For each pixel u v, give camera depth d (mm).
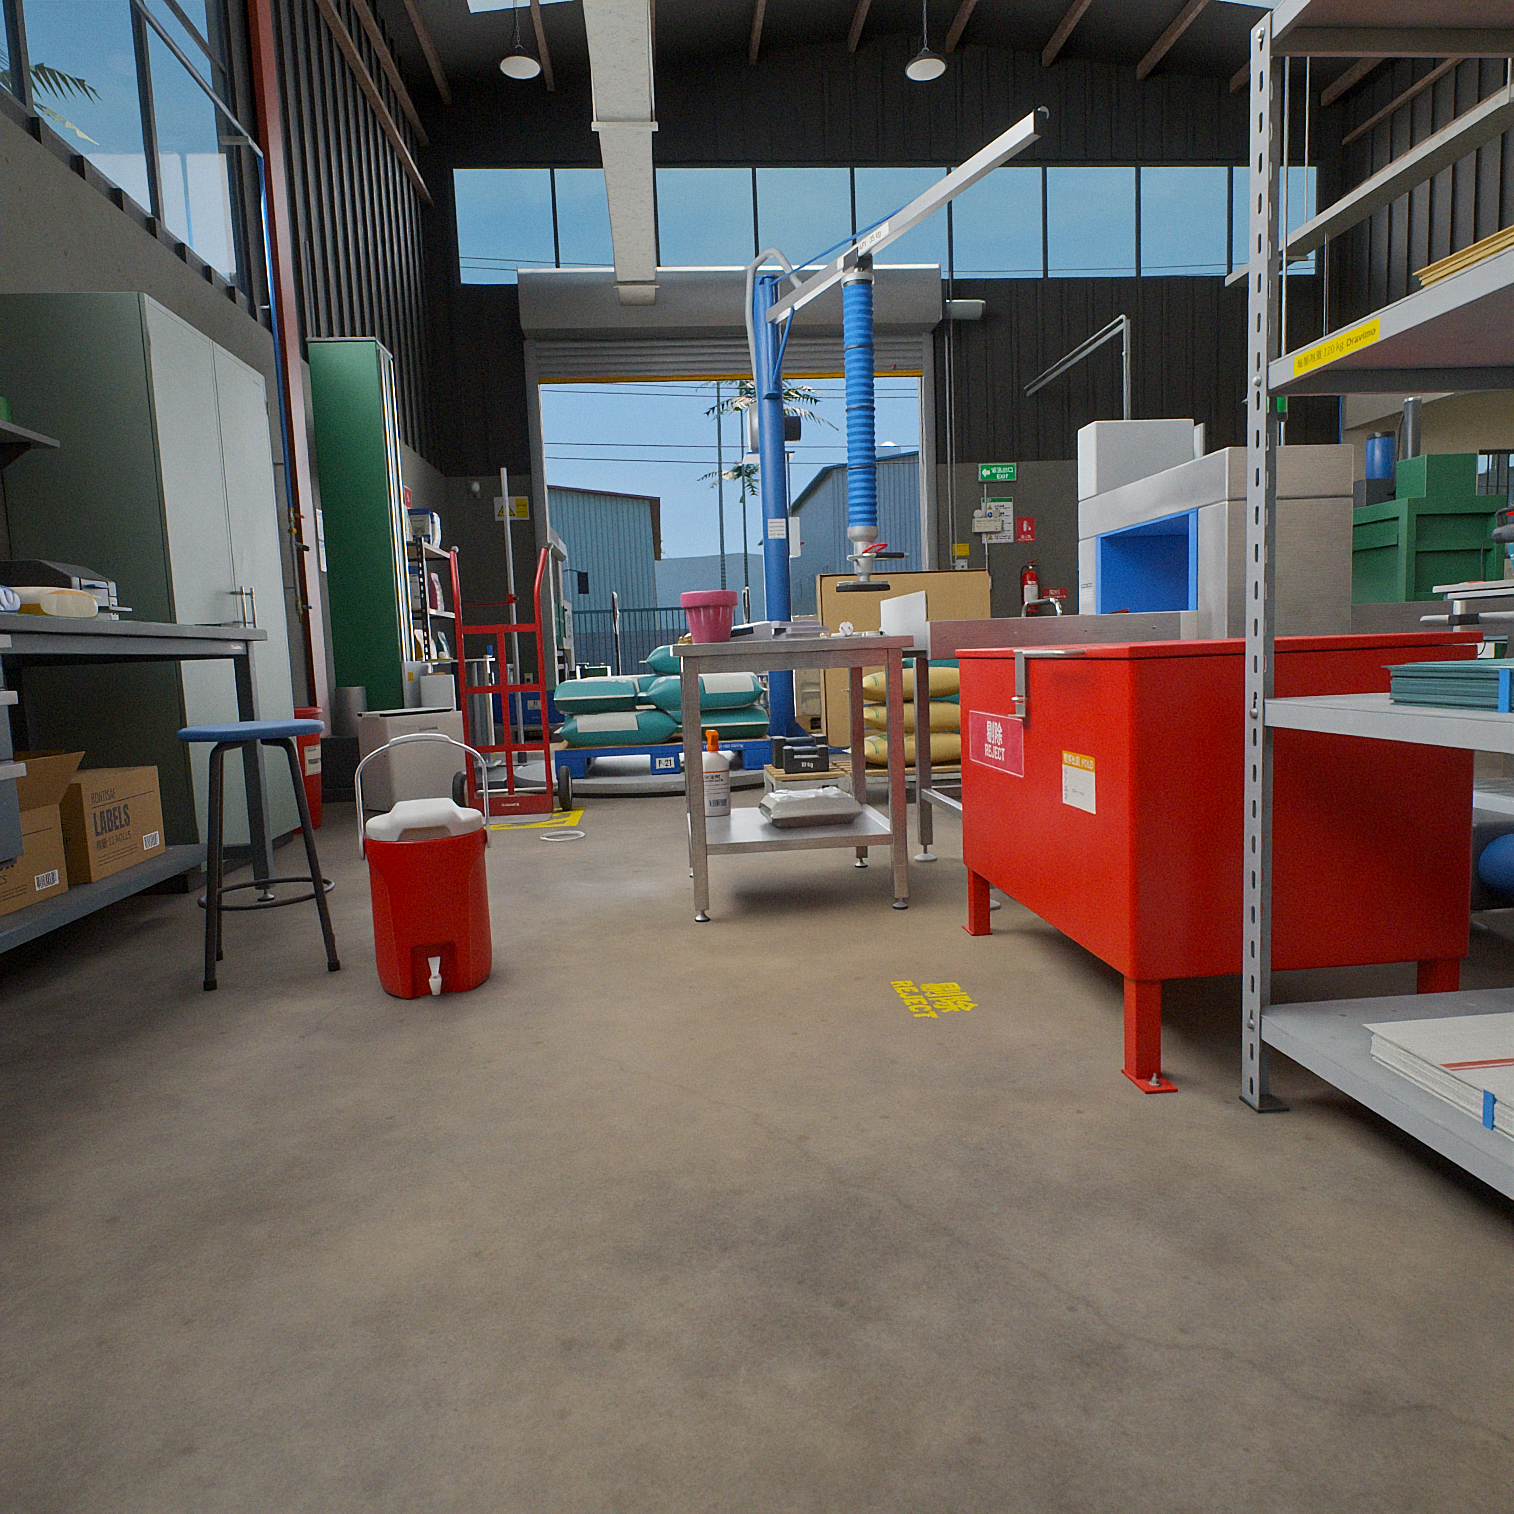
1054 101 9440
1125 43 9128
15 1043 1883
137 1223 1244
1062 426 9747
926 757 3107
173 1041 1859
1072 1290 1041
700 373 9313
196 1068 1727
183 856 2783
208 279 4501
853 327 5221
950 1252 1115
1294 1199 1191
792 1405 899
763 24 8775
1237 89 9471
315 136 6088
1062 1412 878
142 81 4084
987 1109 1453
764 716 5123
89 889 2397
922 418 9625
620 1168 1329
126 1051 1819
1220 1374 915
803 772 4297
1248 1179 1238
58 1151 1443
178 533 3079
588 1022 1867
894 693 2515
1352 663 1473
